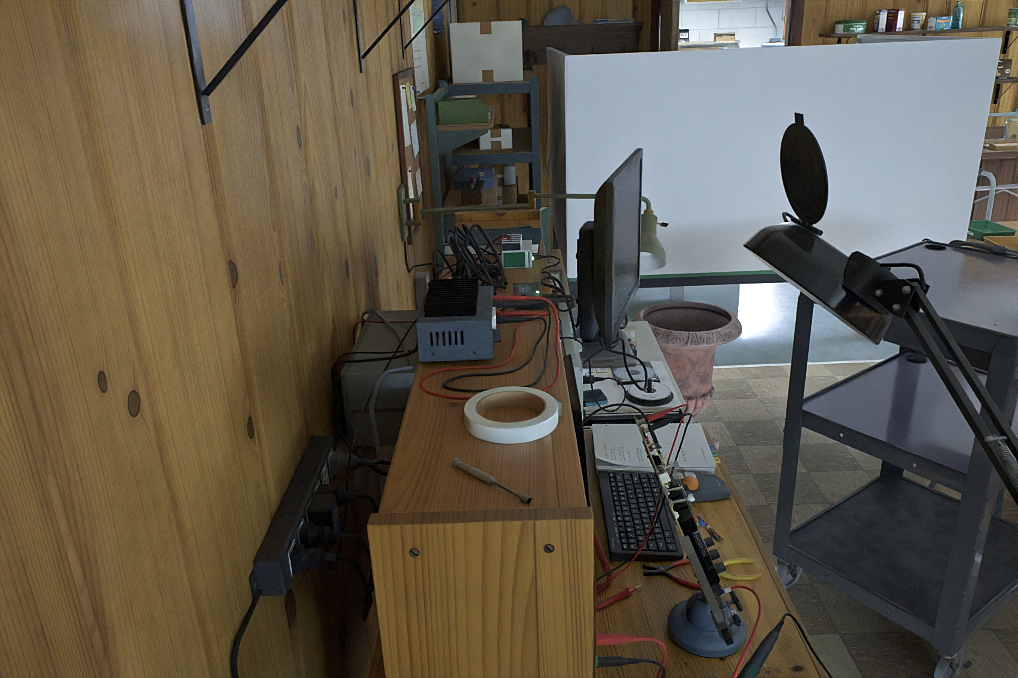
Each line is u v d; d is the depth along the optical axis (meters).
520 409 0.935
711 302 4.241
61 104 0.563
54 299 0.546
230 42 0.910
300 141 1.196
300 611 1.110
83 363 0.579
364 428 1.310
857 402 2.347
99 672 0.586
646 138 3.245
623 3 5.124
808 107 3.205
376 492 1.709
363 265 1.654
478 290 1.148
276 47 1.089
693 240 3.404
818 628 2.415
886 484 2.784
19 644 0.495
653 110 3.204
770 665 1.295
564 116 3.262
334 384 1.293
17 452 0.500
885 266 0.993
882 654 2.308
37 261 0.528
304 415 1.169
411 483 0.792
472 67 3.347
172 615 0.710
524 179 5.542
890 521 2.583
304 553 0.951
